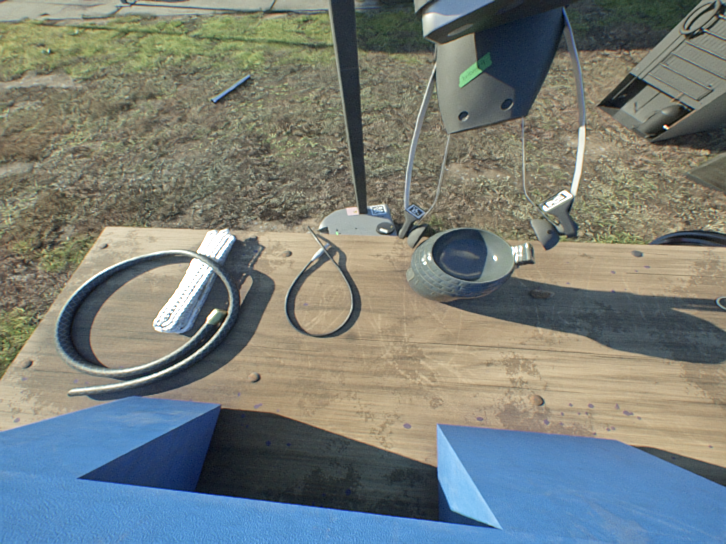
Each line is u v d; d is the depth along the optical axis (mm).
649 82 1063
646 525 114
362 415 252
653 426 236
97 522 98
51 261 1013
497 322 287
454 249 225
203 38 1888
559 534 106
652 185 1049
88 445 153
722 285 293
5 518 97
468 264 218
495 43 112
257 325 299
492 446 188
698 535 110
